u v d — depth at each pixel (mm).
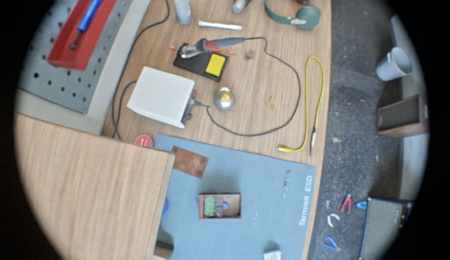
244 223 504
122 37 557
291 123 564
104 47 486
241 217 465
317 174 537
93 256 127
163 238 490
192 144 542
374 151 1466
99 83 503
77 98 405
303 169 536
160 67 587
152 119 555
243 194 519
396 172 1435
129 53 587
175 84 481
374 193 1399
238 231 500
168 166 150
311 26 601
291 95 581
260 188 523
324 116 571
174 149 532
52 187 136
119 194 138
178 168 526
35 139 143
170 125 553
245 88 581
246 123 560
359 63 1620
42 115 334
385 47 1674
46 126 146
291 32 626
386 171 1435
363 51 1648
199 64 580
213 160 535
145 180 140
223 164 533
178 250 486
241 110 568
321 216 1359
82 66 314
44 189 136
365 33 1693
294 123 564
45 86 309
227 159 536
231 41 419
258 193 521
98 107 522
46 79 308
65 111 399
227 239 495
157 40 606
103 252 129
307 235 503
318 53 613
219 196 480
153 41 605
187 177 524
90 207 135
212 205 478
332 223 1350
